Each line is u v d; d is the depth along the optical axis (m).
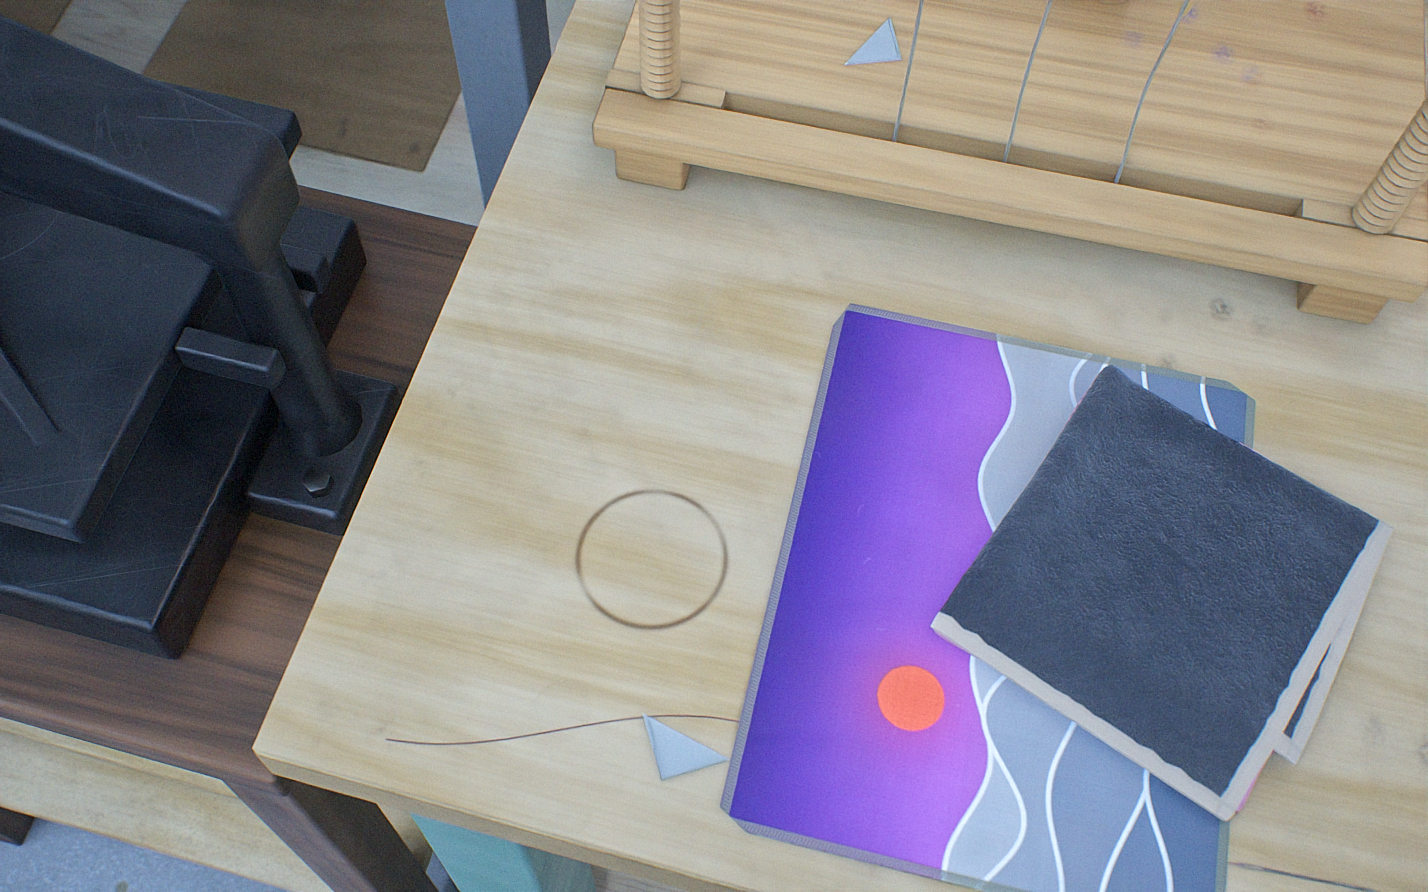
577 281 0.767
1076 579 0.664
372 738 0.644
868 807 0.630
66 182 0.657
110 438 0.720
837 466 0.712
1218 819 0.629
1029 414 0.728
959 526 0.697
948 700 0.654
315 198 0.993
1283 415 0.732
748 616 0.675
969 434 0.722
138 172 0.641
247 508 0.866
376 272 0.963
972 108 0.766
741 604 0.678
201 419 0.849
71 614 0.795
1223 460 0.694
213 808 1.287
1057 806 0.631
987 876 0.616
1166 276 0.773
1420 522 0.703
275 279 0.728
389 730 0.646
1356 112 0.769
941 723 0.649
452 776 0.636
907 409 0.729
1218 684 0.640
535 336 0.749
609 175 0.802
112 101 0.650
